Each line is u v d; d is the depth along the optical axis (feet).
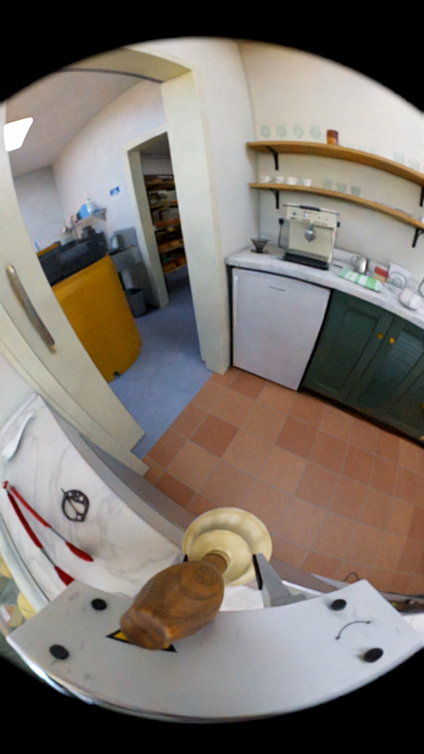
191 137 1.298
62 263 2.850
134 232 5.578
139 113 1.612
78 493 0.806
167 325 7.061
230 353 5.053
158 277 7.094
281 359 4.072
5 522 0.600
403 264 2.180
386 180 1.168
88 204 4.835
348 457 3.310
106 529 0.694
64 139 2.110
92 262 3.533
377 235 2.197
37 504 0.738
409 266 2.099
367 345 2.619
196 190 2.059
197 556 0.311
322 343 3.213
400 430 3.236
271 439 3.889
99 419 2.925
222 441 3.992
